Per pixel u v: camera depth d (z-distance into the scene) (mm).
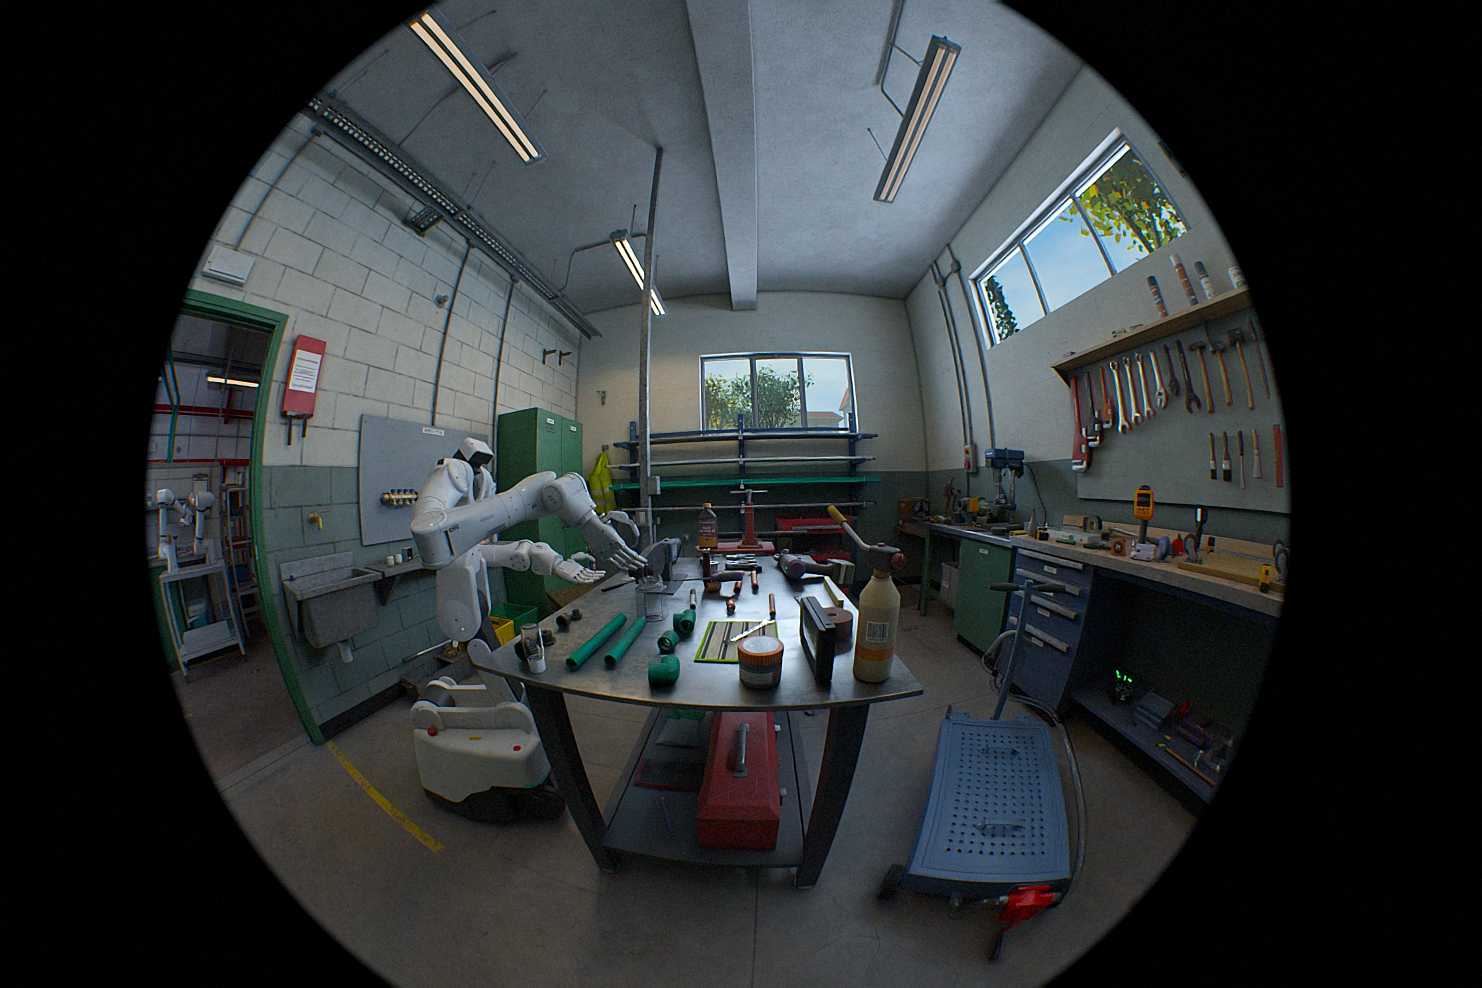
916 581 3468
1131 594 689
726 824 570
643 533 1491
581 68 548
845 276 2997
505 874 441
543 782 761
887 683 431
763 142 1323
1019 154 646
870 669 440
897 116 847
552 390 3216
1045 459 1526
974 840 404
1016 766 593
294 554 630
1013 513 1776
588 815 556
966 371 2374
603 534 727
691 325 3573
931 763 935
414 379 1435
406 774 665
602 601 901
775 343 3492
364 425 1083
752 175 1476
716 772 716
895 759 1028
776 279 3192
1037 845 252
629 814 696
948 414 2818
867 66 515
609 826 650
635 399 3686
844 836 699
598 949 269
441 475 623
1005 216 1168
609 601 903
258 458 397
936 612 2556
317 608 600
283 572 542
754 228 2062
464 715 773
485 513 573
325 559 828
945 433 2923
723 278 3190
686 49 537
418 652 1411
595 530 727
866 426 3444
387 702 1044
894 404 3392
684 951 306
